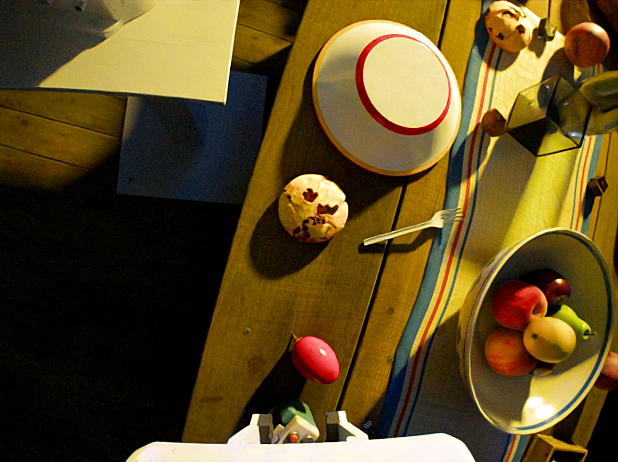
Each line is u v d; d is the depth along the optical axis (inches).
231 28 15.03
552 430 19.57
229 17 14.96
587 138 18.40
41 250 39.46
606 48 15.25
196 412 14.97
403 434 17.09
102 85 14.11
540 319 13.91
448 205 16.61
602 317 15.86
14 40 13.04
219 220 43.63
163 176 41.43
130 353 42.49
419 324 16.75
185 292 43.42
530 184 17.62
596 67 18.35
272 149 14.84
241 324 15.10
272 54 43.35
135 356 42.64
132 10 13.63
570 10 17.78
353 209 15.73
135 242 41.78
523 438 18.96
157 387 43.44
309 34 14.77
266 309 15.27
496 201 17.21
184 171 41.89
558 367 17.01
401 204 16.26
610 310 15.45
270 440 8.30
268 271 15.17
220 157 42.61
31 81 13.41
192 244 43.18
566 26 17.74
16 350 39.42
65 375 40.94
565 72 17.80
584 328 13.76
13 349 39.33
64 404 41.09
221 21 14.91
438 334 17.03
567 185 18.22
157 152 41.07
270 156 14.84
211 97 15.11
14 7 12.58
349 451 6.56
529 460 18.65
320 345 14.22
